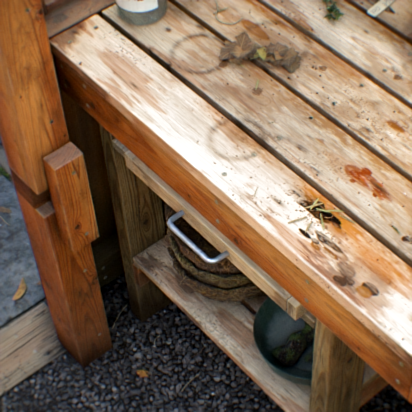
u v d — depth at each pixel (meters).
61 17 1.717
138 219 2.014
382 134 1.513
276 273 1.472
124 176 1.904
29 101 1.610
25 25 1.510
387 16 1.684
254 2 1.721
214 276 1.874
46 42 1.559
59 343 2.223
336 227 1.404
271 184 1.459
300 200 1.438
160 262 2.064
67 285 1.967
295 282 1.438
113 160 1.863
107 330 2.156
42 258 1.958
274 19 1.691
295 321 1.943
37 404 2.138
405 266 1.357
